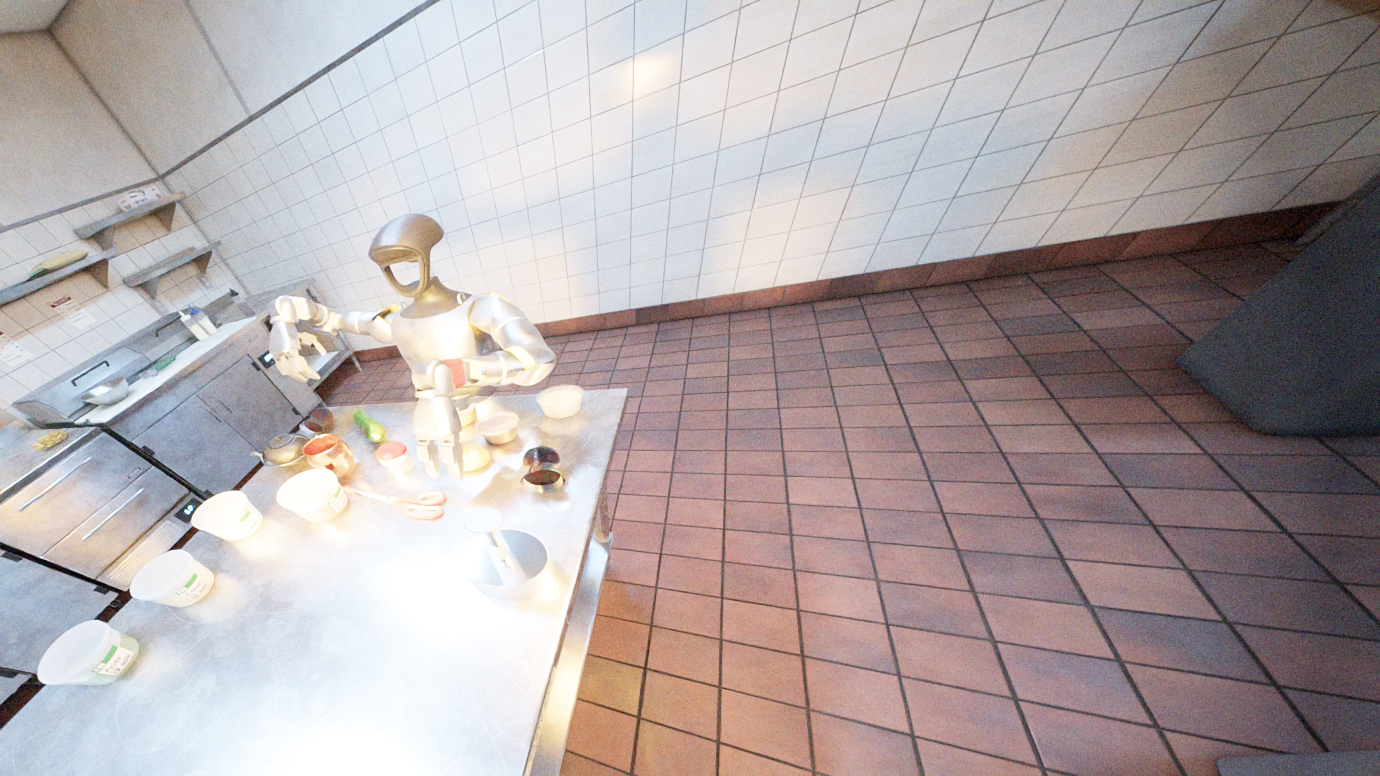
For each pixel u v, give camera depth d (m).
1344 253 0.942
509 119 1.865
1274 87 1.216
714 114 1.640
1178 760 0.741
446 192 2.213
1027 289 1.662
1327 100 1.206
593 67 1.641
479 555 0.539
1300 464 0.982
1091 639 0.887
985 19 1.278
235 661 0.603
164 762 0.523
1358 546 0.855
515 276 2.483
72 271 2.151
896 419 1.433
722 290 2.170
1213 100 1.265
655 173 1.855
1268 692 0.761
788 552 1.229
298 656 0.572
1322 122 1.238
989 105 1.407
